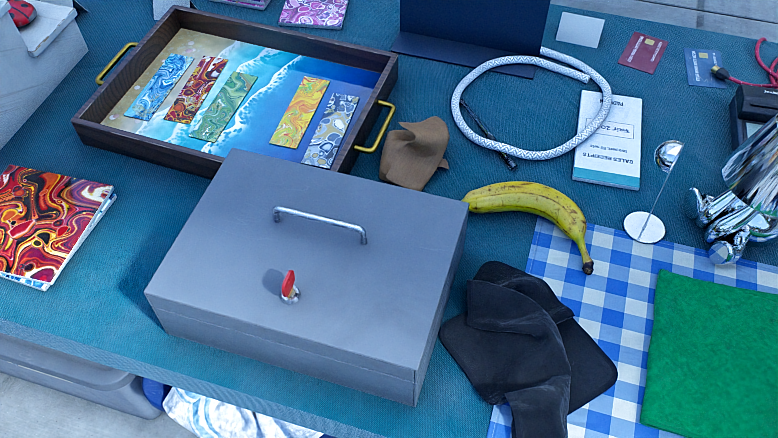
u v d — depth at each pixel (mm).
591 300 785
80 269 820
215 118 956
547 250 828
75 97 1002
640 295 788
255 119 957
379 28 1089
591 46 1055
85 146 942
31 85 966
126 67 980
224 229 741
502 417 704
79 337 766
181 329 743
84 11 1126
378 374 675
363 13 1113
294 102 973
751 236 797
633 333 759
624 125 942
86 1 1142
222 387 732
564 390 693
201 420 1156
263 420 1116
